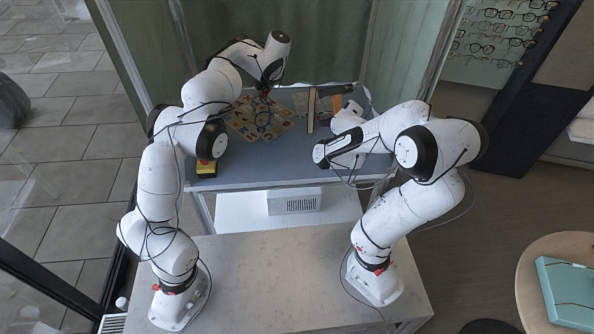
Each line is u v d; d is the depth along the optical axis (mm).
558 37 1552
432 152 626
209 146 770
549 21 1633
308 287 1143
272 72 1049
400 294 1128
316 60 1538
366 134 844
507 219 2039
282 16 1368
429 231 1971
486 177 2267
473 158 698
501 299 1706
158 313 1024
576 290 943
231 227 1703
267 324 1060
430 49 990
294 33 1446
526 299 962
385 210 835
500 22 1758
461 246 1908
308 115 1330
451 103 2252
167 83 1177
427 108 735
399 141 669
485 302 1694
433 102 2285
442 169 663
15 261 1044
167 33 1207
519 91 1799
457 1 773
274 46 1038
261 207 1791
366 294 1122
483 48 1754
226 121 1444
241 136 1390
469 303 1690
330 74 1634
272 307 1096
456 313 1655
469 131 670
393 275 1096
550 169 2328
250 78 1589
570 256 1058
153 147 746
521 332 1593
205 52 1464
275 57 1047
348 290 1139
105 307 1564
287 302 1108
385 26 1334
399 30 1193
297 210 1739
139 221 809
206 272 1173
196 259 870
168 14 1281
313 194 1643
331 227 1307
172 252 816
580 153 2269
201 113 795
